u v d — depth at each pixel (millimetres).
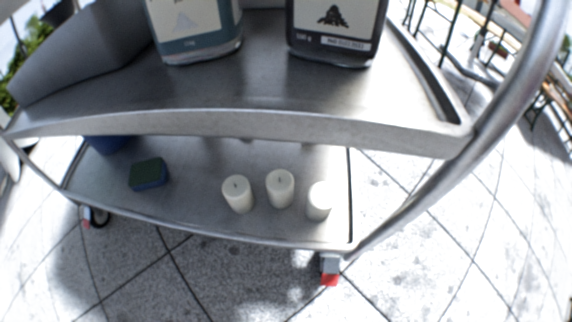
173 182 449
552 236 492
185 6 118
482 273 525
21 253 482
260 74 153
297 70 155
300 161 474
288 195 375
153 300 524
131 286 539
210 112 111
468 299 478
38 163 853
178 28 133
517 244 543
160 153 495
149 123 122
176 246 638
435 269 562
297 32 141
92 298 485
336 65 161
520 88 59
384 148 119
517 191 691
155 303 519
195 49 154
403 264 585
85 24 115
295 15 130
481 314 429
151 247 622
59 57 140
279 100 111
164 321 490
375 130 108
